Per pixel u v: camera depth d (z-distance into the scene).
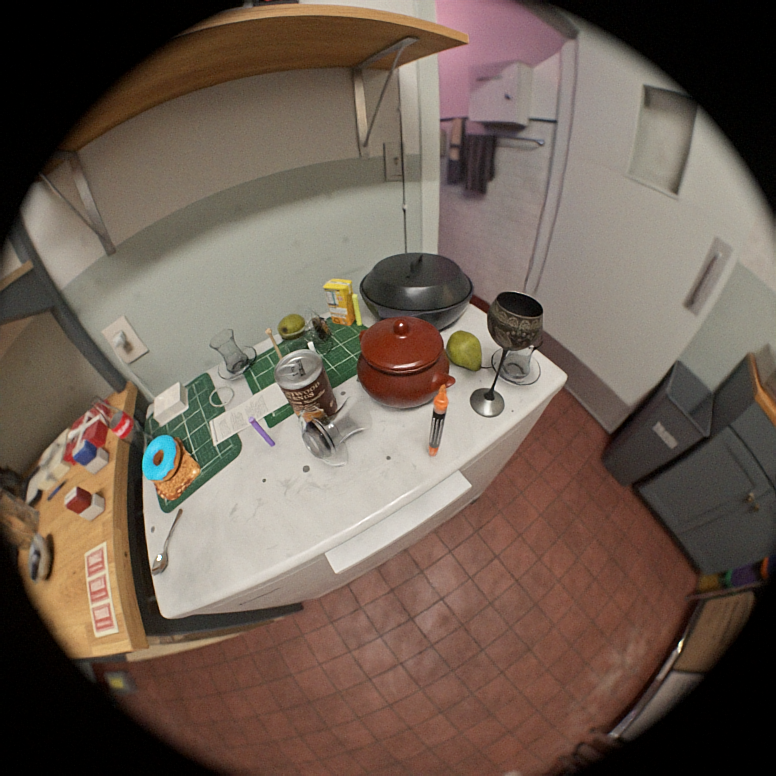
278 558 0.294
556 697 0.468
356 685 0.618
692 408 0.792
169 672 0.484
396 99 0.394
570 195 0.883
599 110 0.457
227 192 0.391
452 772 0.283
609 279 0.938
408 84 0.367
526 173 1.068
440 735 0.438
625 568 0.782
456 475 0.385
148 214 0.308
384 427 0.425
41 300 0.177
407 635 0.767
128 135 0.159
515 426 0.436
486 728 0.435
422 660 0.690
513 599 0.819
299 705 0.530
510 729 0.408
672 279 0.633
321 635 0.764
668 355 0.780
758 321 0.352
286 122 0.341
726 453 0.461
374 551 0.320
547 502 1.078
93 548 0.209
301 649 0.714
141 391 0.537
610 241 0.833
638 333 0.903
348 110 0.378
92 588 0.162
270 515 0.334
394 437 0.412
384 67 0.300
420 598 0.868
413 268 0.502
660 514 0.814
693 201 0.377
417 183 0.617
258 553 0.297
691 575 0.607
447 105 1.092
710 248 0.408
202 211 0.386
